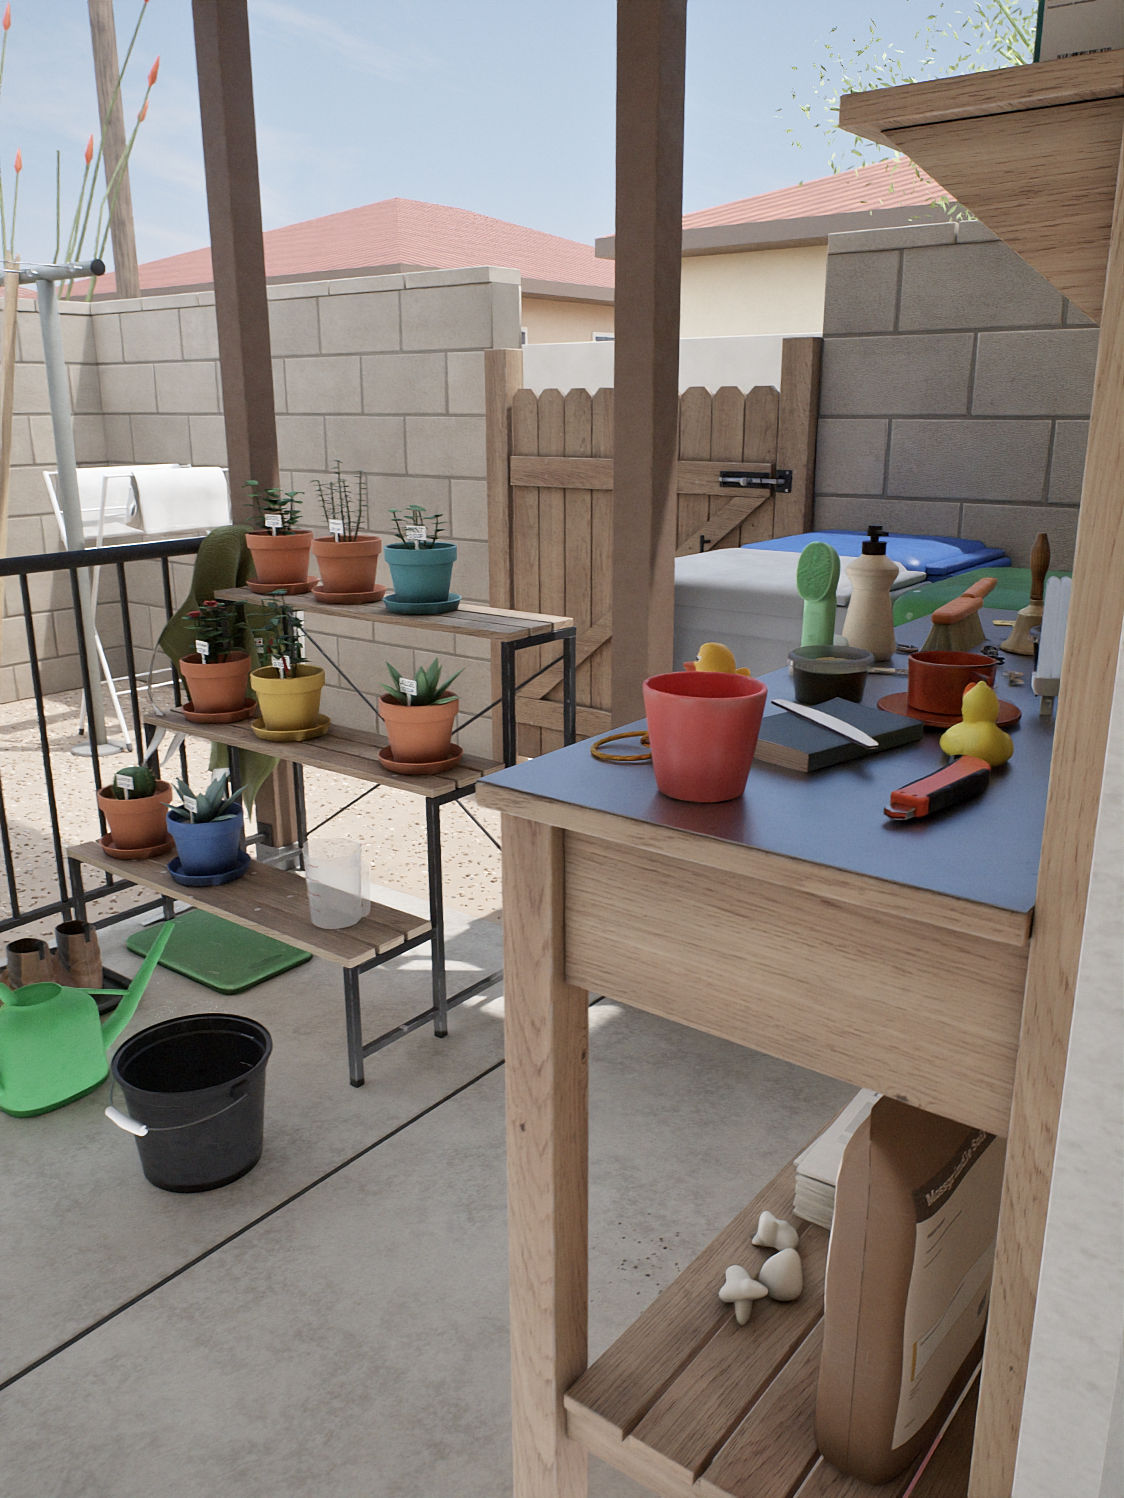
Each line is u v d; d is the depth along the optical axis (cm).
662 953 104.2
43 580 510.7
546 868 108.0
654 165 209.0
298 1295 169.8
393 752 235.5
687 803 103.1
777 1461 115.1
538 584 388.0
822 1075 224.4
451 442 401.0
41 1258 177.4
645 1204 188.7
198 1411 150.4
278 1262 176.4
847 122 77.1
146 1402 151.8
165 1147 188.6
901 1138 104.5
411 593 254.0
